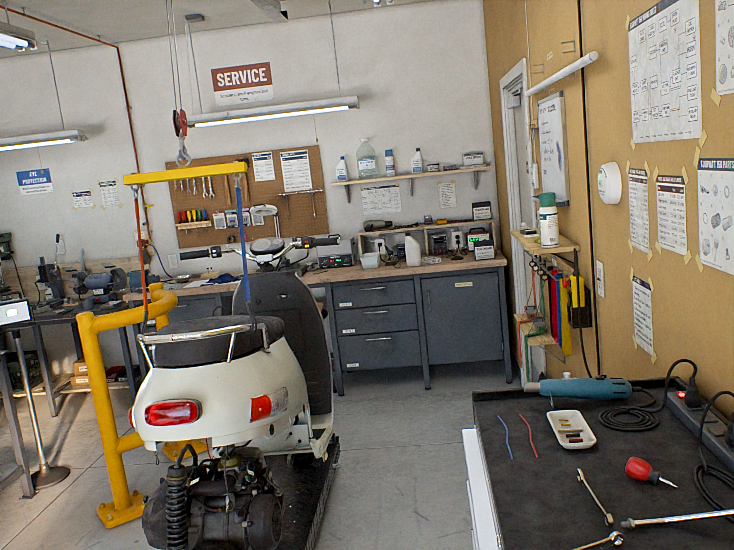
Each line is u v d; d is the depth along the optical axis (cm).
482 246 444.2
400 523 298.9
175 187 506.7
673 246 145.3
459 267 443.3
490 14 434.0
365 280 453.7
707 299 129.9
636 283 174.4
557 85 249.1
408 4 473.7
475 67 478.0
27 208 524.6
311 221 505.9
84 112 506.8
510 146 408.5
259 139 499.9
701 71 122.9
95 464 400.2
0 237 514.7
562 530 95.3
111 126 507.1
